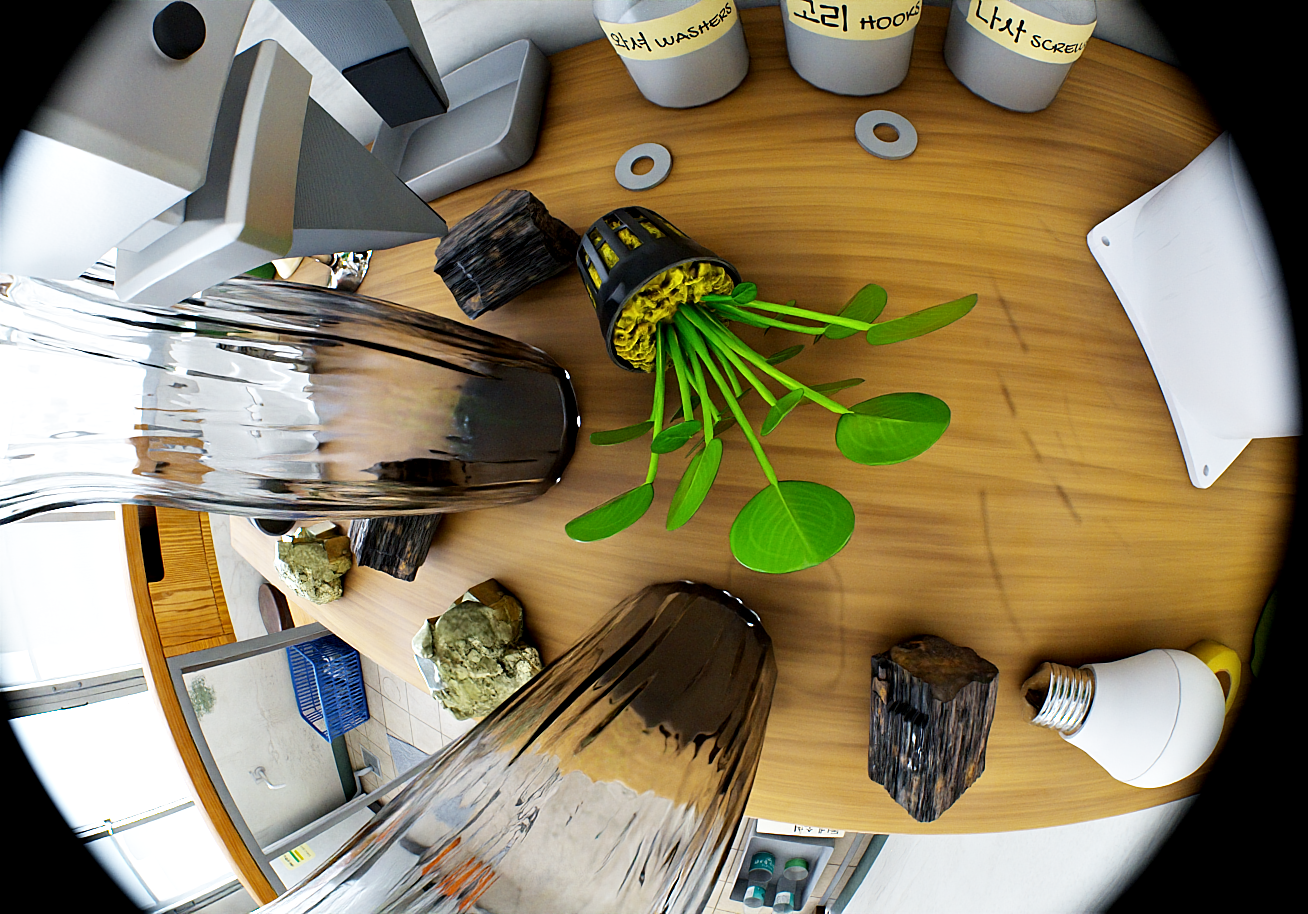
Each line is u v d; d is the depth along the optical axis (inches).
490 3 6.89
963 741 3.53
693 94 6.61
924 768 3.58
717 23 4.99
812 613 5.99
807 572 6.07
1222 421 2.42
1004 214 4.83
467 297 7.64
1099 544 4.05
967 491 5.15
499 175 8.93
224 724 42.79
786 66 6.32
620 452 7.38
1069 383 4.43
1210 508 2.86
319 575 9.67
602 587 7.40
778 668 6.12
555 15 7.47
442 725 53.59
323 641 61.05
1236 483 2.52
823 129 6.08
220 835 11.48
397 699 57.93
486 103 9.31
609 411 7.49
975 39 3.72
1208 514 2.88
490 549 8.42
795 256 6.32
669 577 6.93
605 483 7.46
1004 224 4.84
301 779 54.13
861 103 5.77
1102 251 3.88
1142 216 3.25
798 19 4.59
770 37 6.43
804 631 6.01
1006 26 2.96
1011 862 9.55
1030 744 4.09
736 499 6.57
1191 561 3.00
